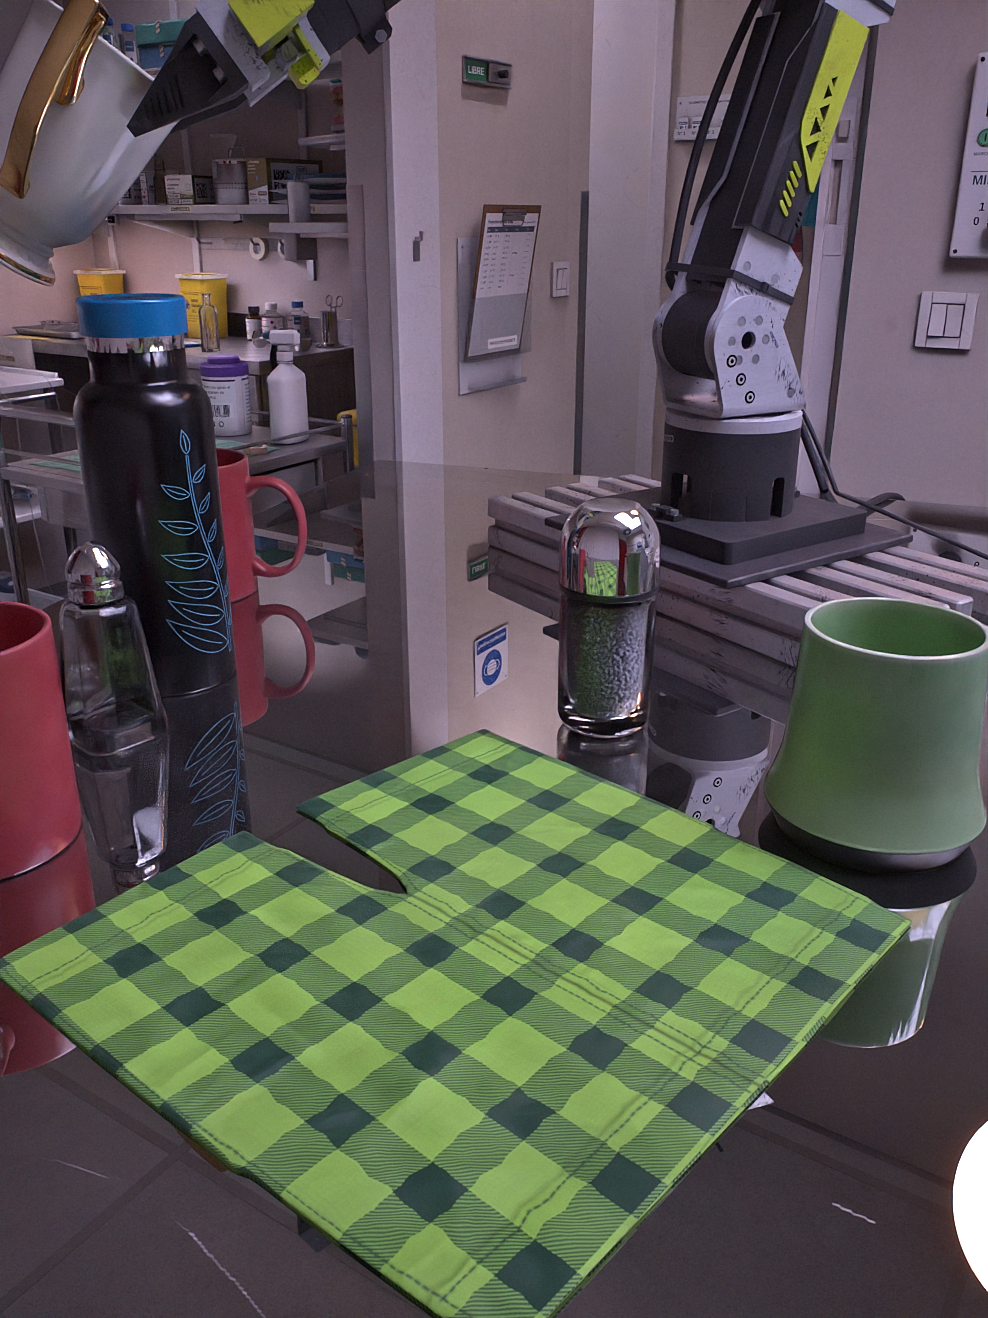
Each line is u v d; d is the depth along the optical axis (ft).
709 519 2.488
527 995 1.266
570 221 8.805
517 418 8.732
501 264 7.877
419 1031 1.210
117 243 11.610
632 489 3.063
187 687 2.067
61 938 1.365
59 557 12.256
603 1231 0.972
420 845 1.567
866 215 5.447
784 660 2.214
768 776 1.648
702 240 2.409
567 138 8.523
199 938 1.366
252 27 1.616
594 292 13.290
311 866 1.517
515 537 2.902
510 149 7.923
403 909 1.423
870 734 1.459
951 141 5.150
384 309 7.204
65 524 7.108
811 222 11.112
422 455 7.676
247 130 10.223
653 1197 1.006
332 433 10.172
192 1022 1.223
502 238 7.771
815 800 1.526
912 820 1.476
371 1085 1.135
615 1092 1.126
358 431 7.636
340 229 7.294
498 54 7.581
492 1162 1.043
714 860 1.530
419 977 1.296
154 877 1.491
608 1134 1.075
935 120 5.159
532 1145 1.062
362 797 1.696
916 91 5.164
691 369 2.430
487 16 7.397
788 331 11.979
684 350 2.400
